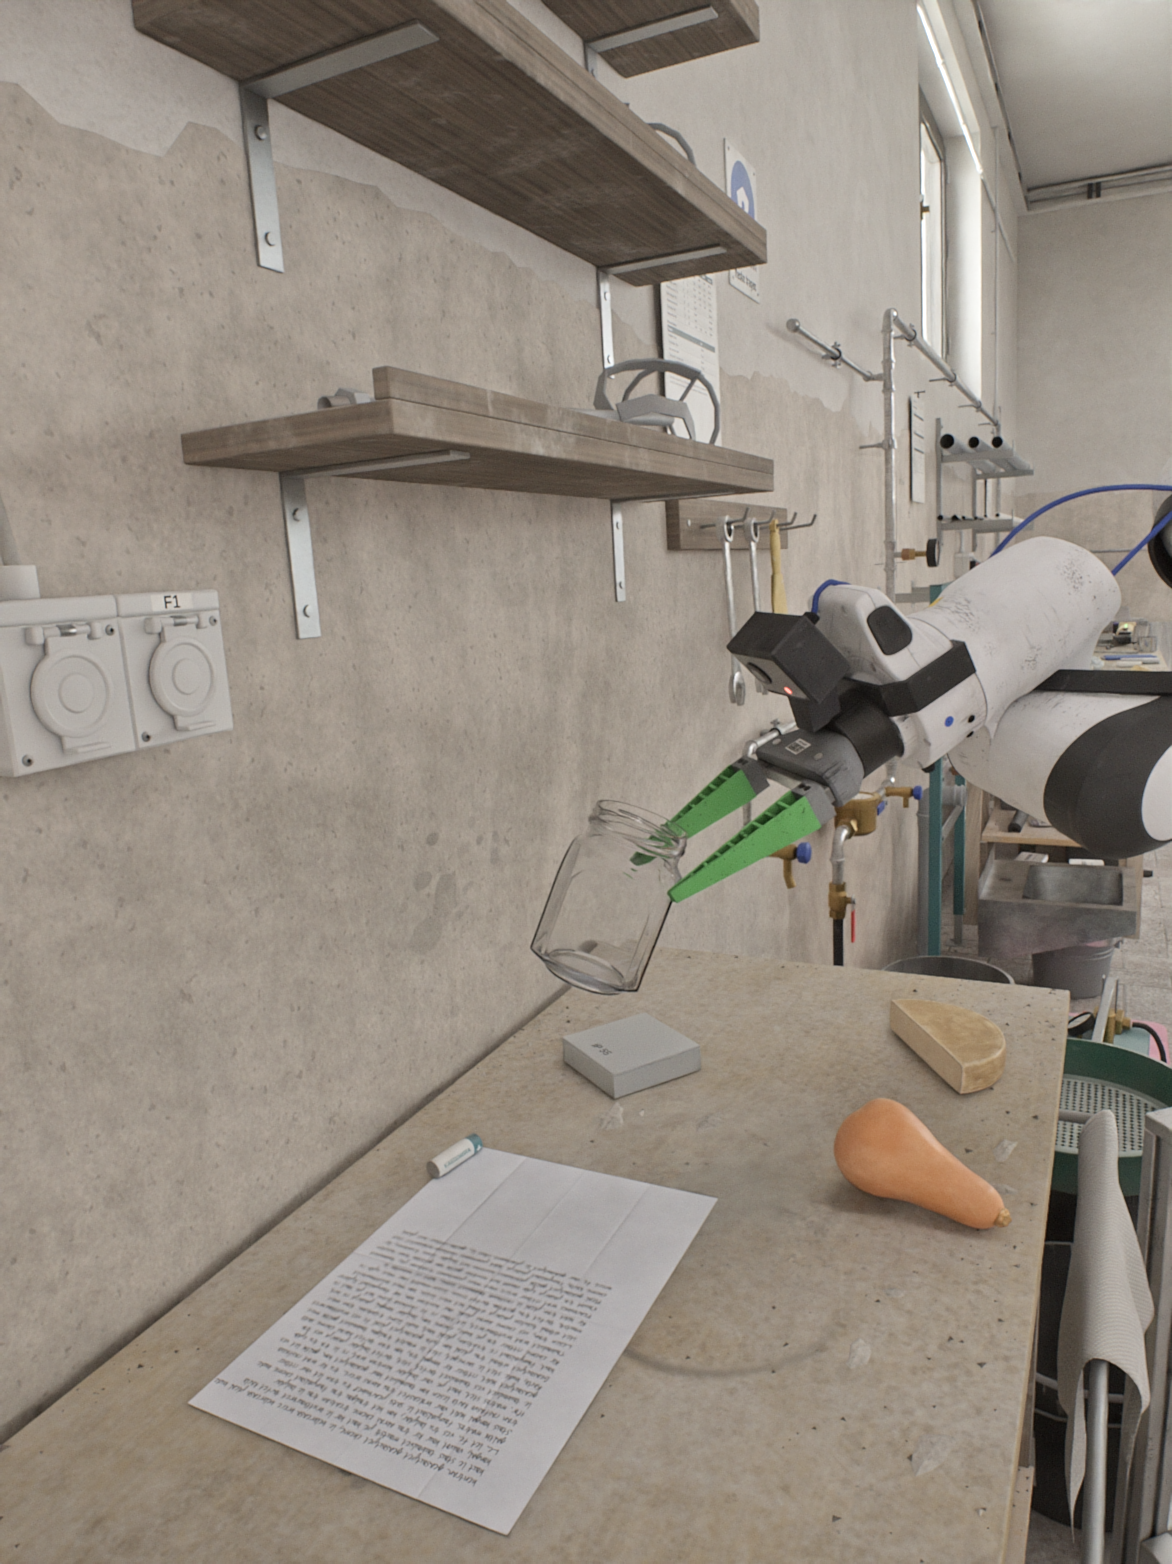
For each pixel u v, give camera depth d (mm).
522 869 1085
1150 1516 1094
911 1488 500
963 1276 650
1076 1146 1607
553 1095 915
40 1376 597
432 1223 737
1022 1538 1049
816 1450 526
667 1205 742
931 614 664
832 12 2099
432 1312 645
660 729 1402
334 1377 594
